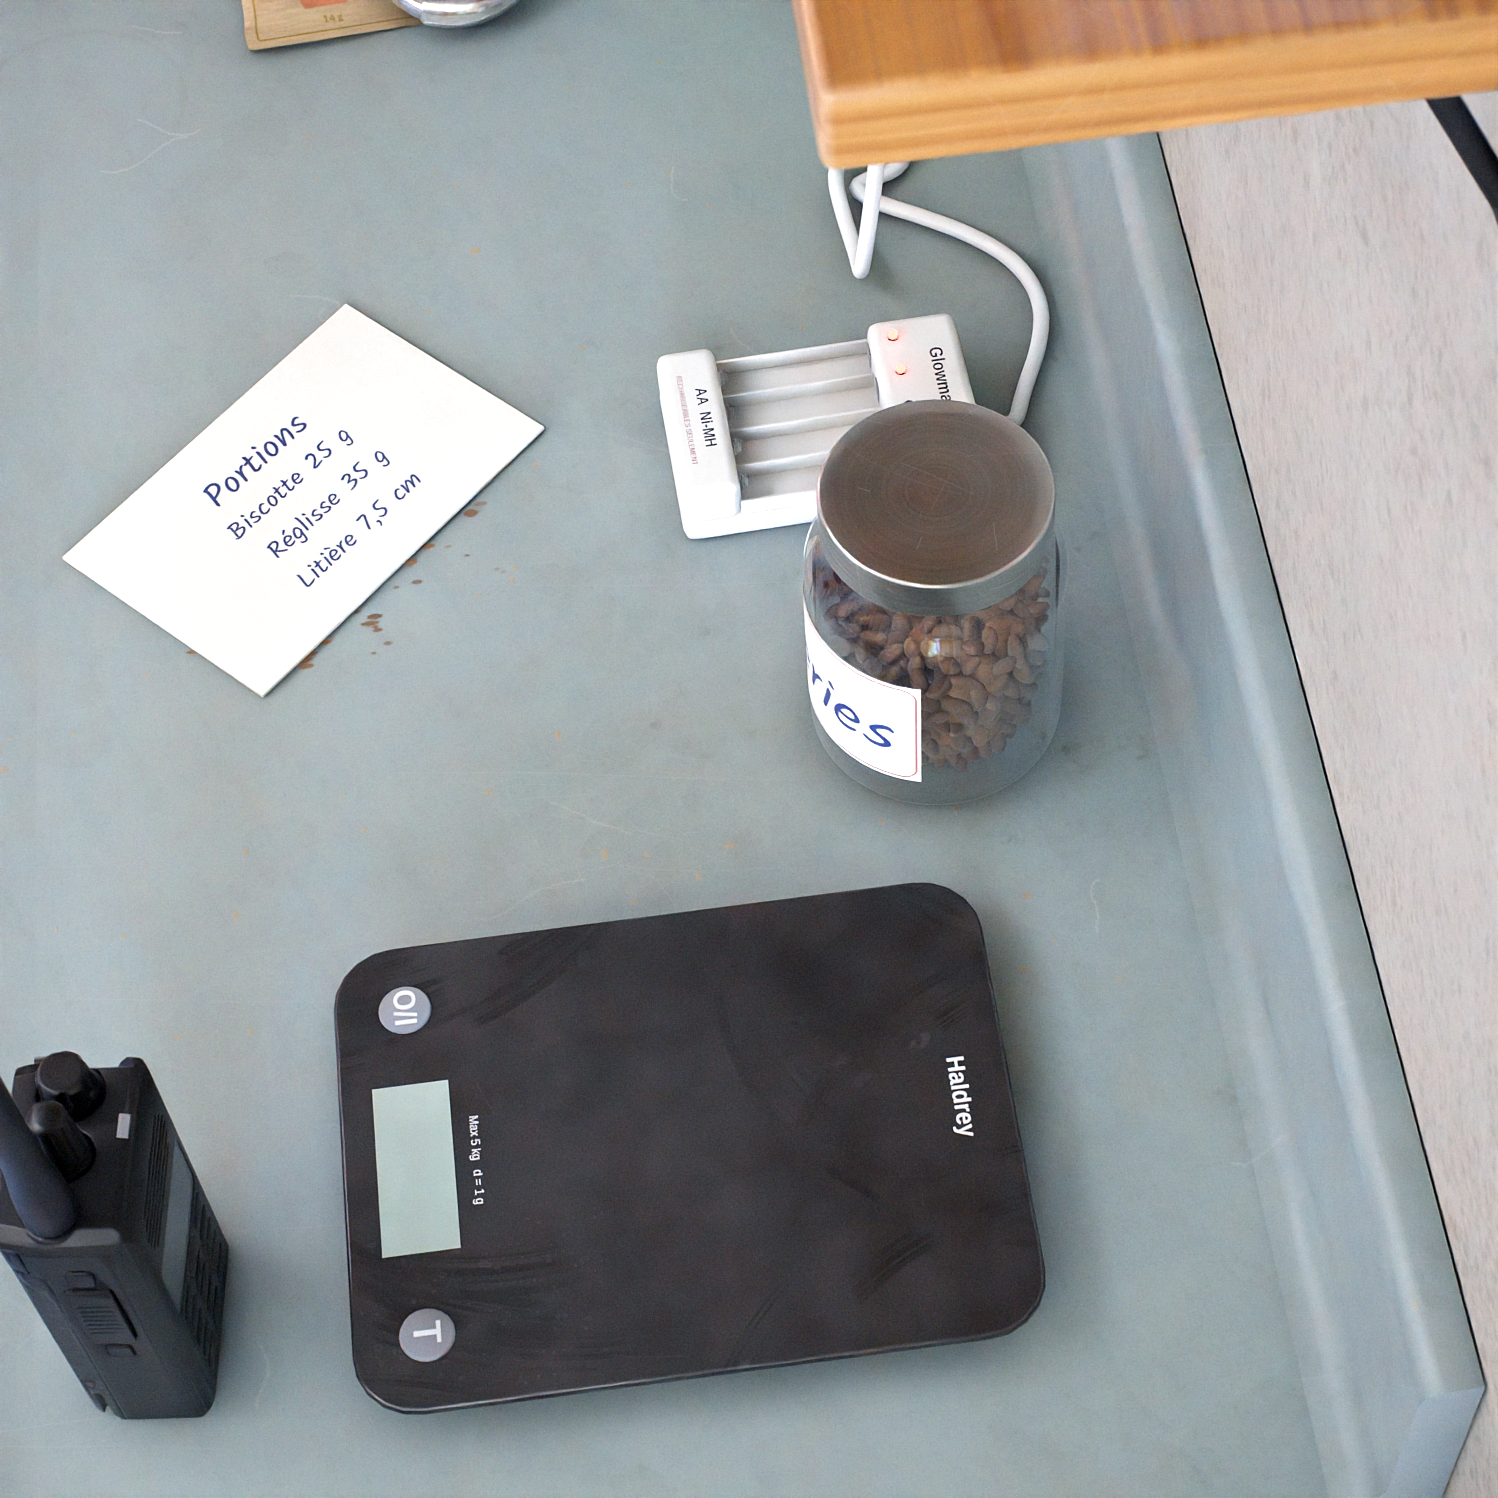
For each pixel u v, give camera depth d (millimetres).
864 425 1002
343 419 1166
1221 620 1011
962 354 1141
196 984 1041
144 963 1046
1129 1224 981
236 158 1244
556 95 1255
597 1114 987
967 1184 968
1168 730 1079
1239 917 1032
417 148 1243
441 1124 987
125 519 1145
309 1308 977
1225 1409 947
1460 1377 860
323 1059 1024
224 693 1104
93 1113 874
